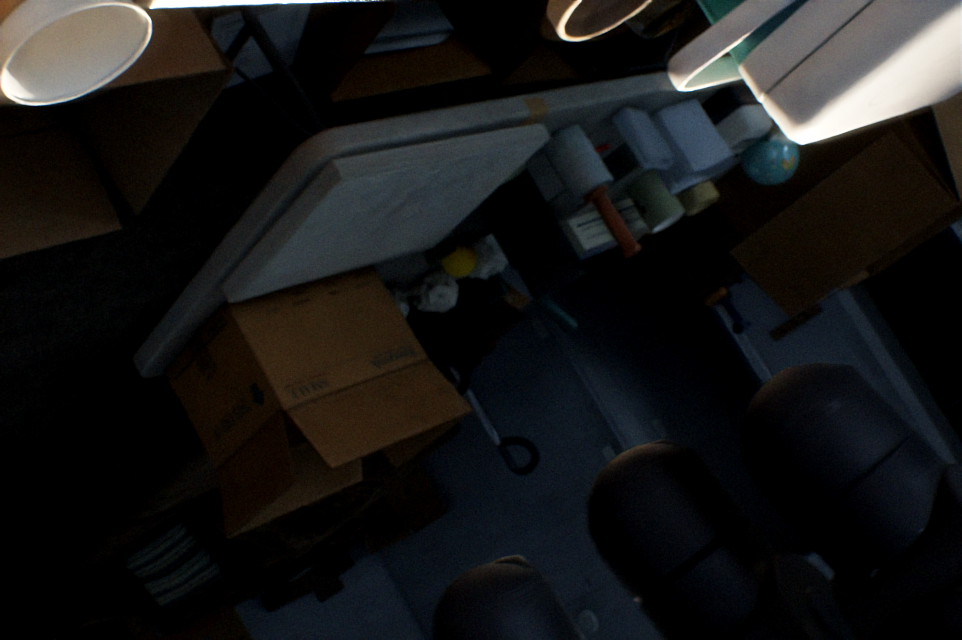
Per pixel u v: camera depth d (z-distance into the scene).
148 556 5.449
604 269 7.193
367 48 2.692
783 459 0.183
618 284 7.199
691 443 6.888
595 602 7.026
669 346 7.190
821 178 3.334
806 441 0.181
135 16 0.694
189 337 2.223
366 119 3.771
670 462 0.207
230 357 2.173
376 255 2.258
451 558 7.772
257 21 2.091
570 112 2.217
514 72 3.113
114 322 4.187
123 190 1.977
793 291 3.449
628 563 0.205
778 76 1.026
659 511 0.202
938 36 0.942
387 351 2.313
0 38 0.648
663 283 7.447
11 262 3.325
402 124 1.912
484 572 0.212
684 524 0.201
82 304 3.880
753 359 5.898
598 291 7.066
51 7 0.637
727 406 7.228
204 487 5.055
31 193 1.901
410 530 7.974
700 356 7.309
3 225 1.850
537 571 0.216
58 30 0.718
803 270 3.399
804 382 0.186
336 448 2.099
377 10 2.445
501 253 2.637
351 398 2.198
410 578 8.100
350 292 2.331
